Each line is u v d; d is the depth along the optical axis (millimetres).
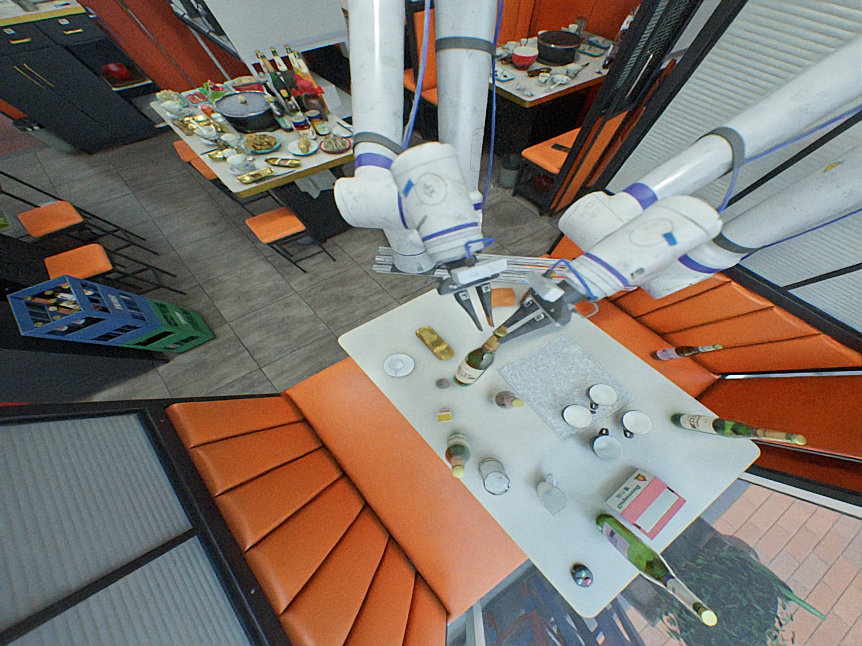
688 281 654
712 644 722
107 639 351
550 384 829
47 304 1155
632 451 756
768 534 1271
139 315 1298
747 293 826
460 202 303
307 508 725
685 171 350
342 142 1261
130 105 2242
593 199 409
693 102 630
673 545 1061
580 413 777
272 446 798
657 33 986
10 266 1354
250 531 566
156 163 2341
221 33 1735
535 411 798
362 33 330
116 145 2432
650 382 840
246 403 868
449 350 868
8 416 431
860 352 741
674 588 457
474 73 444
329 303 1771
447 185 287
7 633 299
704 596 808
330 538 702
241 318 1717
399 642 623
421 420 784
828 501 698
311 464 873
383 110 361
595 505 700
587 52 1736
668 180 360
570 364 857
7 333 1041
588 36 1871
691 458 750
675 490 717
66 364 1202
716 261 580
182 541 486
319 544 660
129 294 1346
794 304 772
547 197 1935
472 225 326
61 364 1188
